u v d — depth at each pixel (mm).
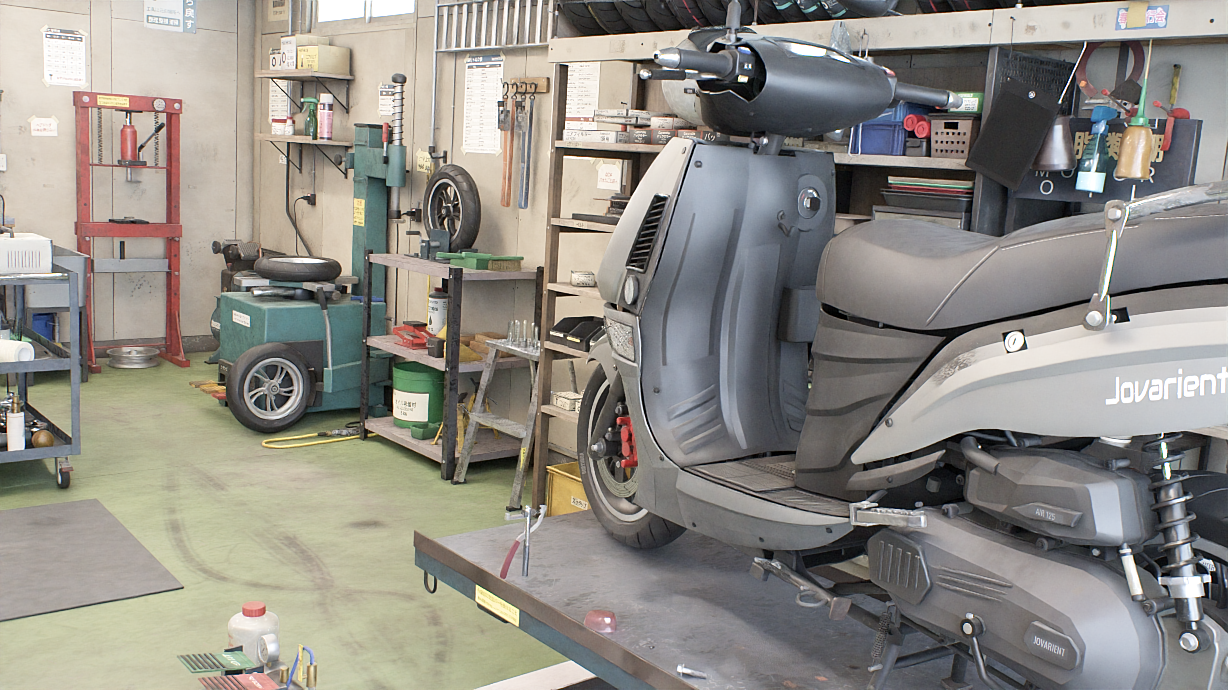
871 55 3359
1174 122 2413
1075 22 2450
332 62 5809
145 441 4856
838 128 2048
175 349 6552
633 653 1915
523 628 2167
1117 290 1372
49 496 4059
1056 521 1401
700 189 2038
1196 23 2259
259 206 6910
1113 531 1365
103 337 6549
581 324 3976
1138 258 1346
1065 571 1433
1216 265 1277
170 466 4515
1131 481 1384
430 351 4673
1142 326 1327
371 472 4607
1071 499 1394
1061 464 1434
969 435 1792
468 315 5179
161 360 6595
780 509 1816
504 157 4773
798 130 2028
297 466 4626
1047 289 1441
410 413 4980
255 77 6845
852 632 2136
